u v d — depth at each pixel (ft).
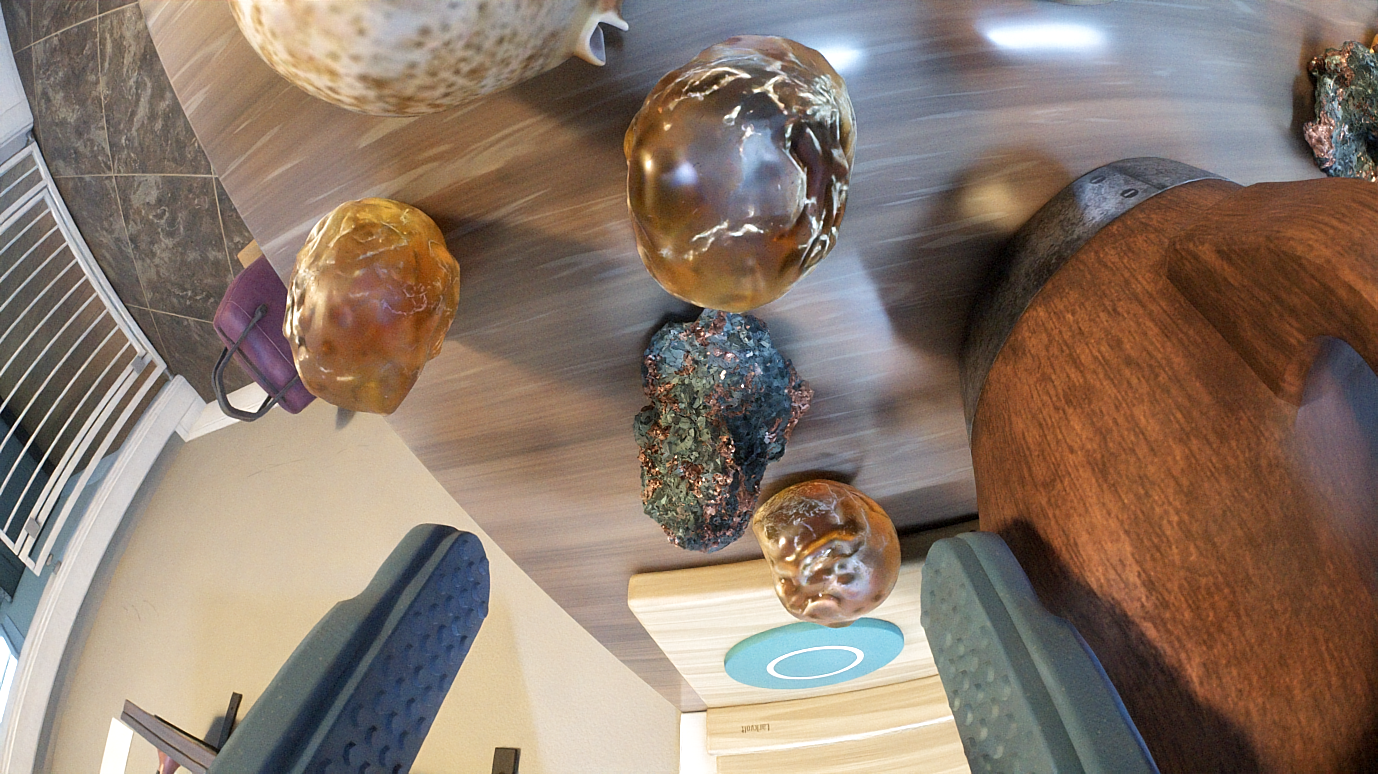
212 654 1.770
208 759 0.903
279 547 2.196
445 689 0.217
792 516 0.509
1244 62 0.220
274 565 2.109
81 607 2.167
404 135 0.324
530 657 1.477
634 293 0.416
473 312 0.427
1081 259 0.282
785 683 0.823
